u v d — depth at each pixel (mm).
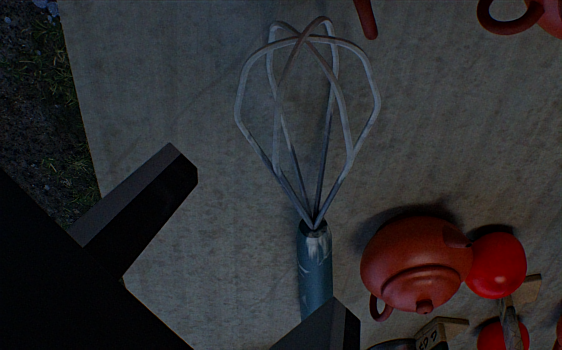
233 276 577
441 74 402
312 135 441
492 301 646
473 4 360
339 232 532
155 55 381
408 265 486
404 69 398
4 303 51
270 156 456
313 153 455
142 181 104
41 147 1575
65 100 1458
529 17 308
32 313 52
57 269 57
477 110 429
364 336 688
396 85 408
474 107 426
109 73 389
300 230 473
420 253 482
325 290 537
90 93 401
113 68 386
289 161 461
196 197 487
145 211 98
